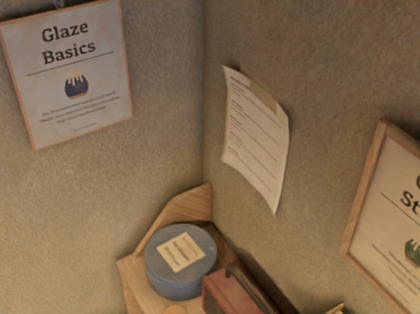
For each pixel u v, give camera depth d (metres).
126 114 1.106
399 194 0.725
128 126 1.163
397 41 0.660
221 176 1.309
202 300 1.239
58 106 1.000
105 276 1.457
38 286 1.326
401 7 0.636
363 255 0.856
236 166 1.204
